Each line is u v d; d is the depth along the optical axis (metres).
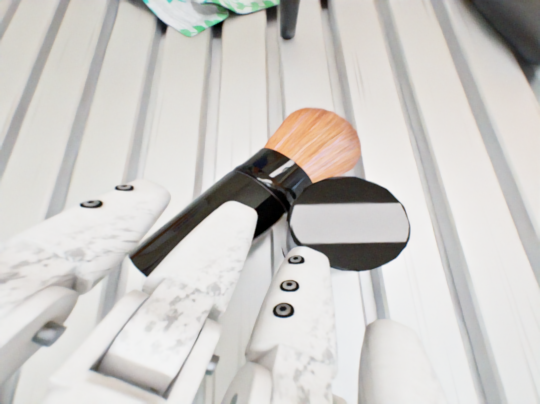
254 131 0.156
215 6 0.194
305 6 0.195
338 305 0.121
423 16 0.188
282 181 0.112
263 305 0.052
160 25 0.202
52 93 0.170
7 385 0.118
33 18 0.197
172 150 0.152
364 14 0.190
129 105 0.165
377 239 0.076
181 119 0.160
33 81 0.181
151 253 0.100
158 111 0.163
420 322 0.118
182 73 0.174
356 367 0.112
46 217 0.142
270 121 0.173
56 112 0.164
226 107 0.163
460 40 0.180
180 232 0.103
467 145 0.149
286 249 0.108
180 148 0.153
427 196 0.152
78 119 0.168
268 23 0.206
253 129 0.156
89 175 0.148
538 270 0.132
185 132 0.157
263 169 0.112
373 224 0.077
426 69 0.170
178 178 0.146
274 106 0.177
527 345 0.114
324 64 0.174
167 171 0.148
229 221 0.061
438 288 0.123
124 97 0.167
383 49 0.177
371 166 0.146
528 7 0.162
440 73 0.169
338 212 0.079
